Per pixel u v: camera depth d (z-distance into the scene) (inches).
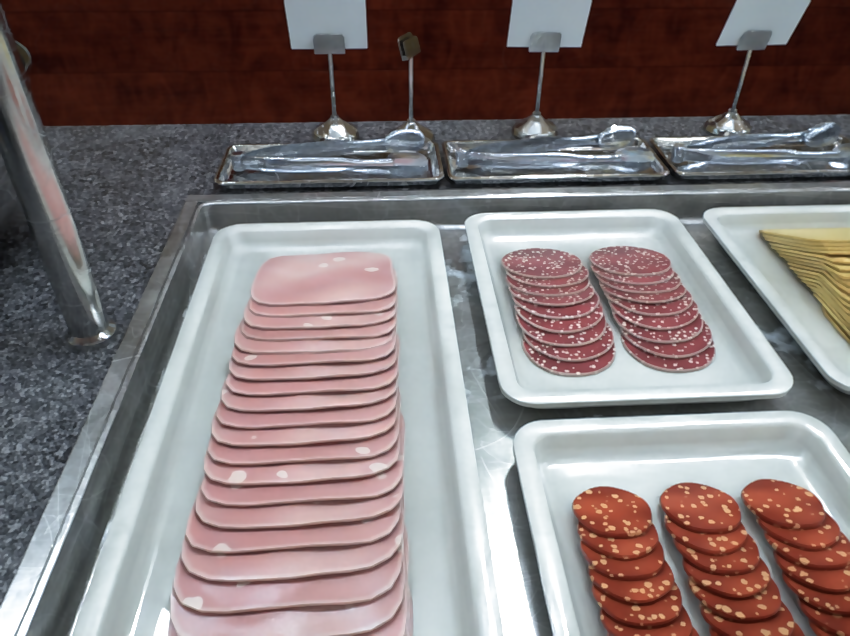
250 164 25.50
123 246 21.70
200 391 17.74
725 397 16.91
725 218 24.39
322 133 28.07
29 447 15.01
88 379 16.77
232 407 15.88
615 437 15.98
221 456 14.71
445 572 13.71
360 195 24.48
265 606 12.15
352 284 20.48
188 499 15.06
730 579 13.12
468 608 12.74
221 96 73.99
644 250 23.19
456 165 26.26
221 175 25.02
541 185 25.38
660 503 14.77
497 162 25.75
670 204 25.16
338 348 17.65
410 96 27.31
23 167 14.73
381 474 14.46
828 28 73.75
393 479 14.30
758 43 27.44
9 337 18.03
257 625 11.98
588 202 24.90
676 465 15.96
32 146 14.60
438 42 72.05
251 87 73.62
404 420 17.03
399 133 26.51
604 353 18.98
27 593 12.22
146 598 13.20
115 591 12.71
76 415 15.80
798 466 15.96
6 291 19.69
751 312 21.08
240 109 74.97
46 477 14.36
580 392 16.91
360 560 12.74
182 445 16.24
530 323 19.61
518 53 73.25
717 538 13.88
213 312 20.14
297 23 25.65
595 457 16.05
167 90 73.25
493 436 16.90
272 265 22.05
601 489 15.20
